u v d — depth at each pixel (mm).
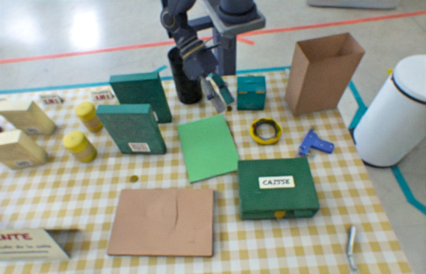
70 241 713
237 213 726
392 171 1550
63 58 2439
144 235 689
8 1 3179
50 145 912
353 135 1626
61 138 927
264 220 709
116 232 699
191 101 956
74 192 799
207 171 798
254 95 875
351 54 721
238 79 895
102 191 794
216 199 754
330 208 715
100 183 811
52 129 942
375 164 1558
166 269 655
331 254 649
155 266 661
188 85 890
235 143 862
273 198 663
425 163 1566
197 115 944
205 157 827
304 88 802
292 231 687
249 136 874
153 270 656
